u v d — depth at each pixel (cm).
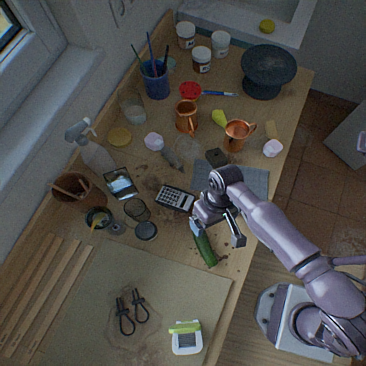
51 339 65.9
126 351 65.5
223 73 96.2
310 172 185.0
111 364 64.3
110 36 71.0
